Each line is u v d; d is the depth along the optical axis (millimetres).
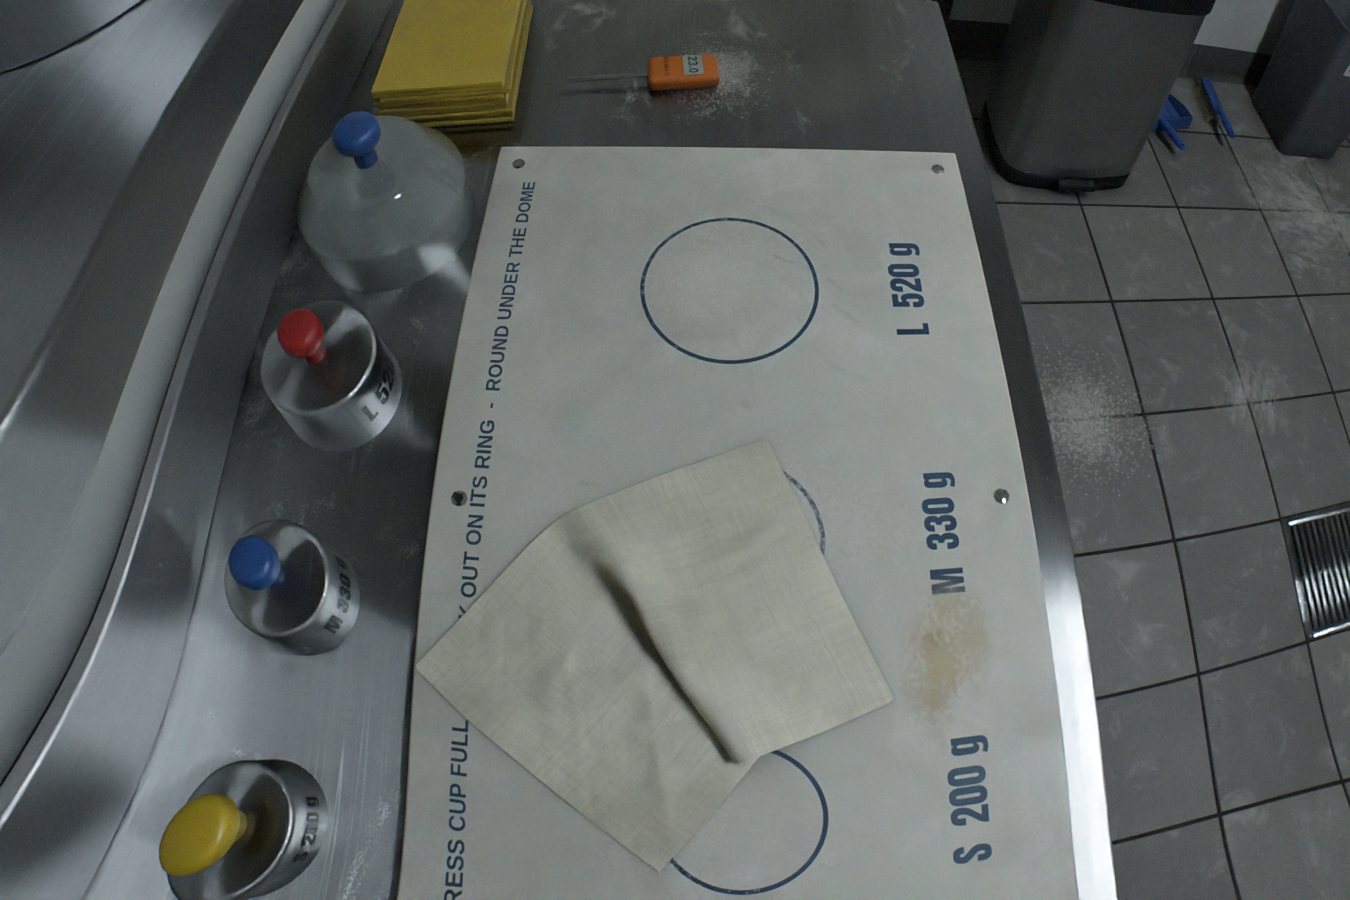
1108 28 1659
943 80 909
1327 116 2109
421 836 400
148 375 484
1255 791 1137
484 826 412
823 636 520
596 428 608
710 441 610
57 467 129
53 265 141
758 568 548
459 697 466
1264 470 1590
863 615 534
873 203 770
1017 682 504
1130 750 1209
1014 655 517
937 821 439
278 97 699
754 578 543
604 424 611
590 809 428
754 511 575
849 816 441
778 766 462
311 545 482
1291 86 2161
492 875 391
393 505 561
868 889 406
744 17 953
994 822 437
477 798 424
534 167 767
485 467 578
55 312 134
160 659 430
